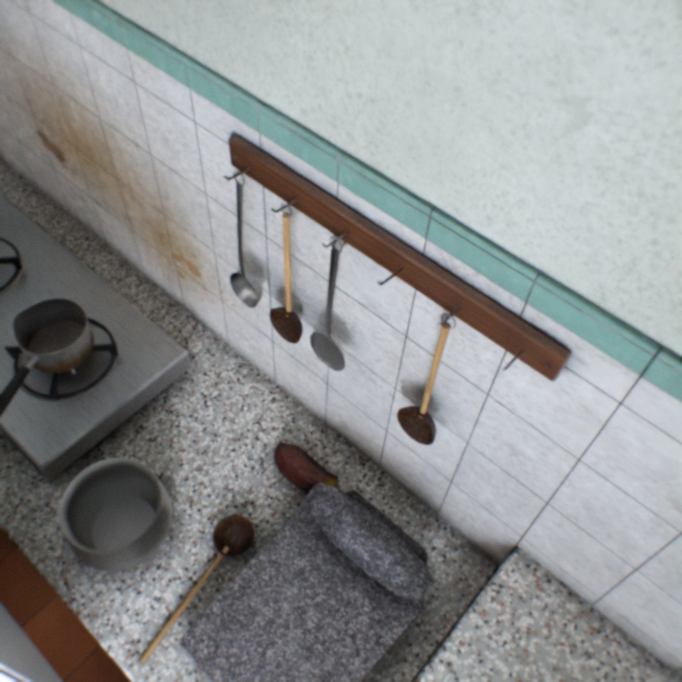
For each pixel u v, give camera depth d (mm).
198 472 1400
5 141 1806
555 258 758
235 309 1433
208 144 1103
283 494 1379
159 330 1497
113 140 1341
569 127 648
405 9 695
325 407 1420
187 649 1137
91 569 1281
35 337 1425
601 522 989
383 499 1380
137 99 1174
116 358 1447
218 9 896
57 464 1336
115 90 1210
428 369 1059
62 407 1379
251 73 930
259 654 1136
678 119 573
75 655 1874
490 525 1233
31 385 1403
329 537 1208
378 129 827
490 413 1015
